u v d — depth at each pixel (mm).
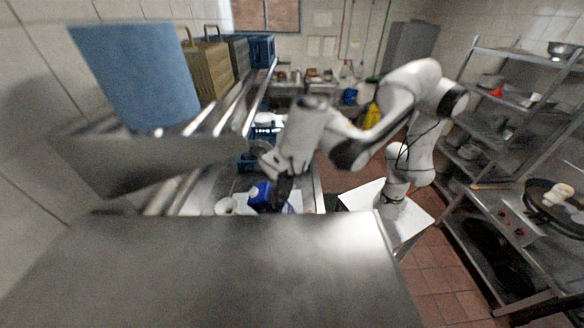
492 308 1329
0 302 244
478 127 1825
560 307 1305
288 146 406
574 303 1268
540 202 1179
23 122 317
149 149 381
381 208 953
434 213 2060
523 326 1140
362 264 326
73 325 236
